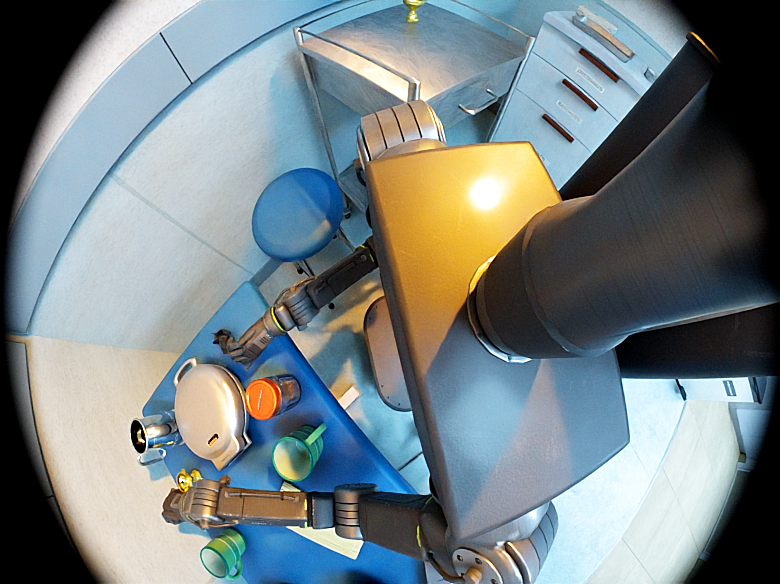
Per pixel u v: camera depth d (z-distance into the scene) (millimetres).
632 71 445
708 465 847
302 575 407
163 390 504
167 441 404
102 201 330
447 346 135
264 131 621
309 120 716
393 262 147
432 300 141
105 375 483
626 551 792
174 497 293
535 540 131
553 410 126
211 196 632
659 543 756
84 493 218
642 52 485
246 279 1075
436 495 174
